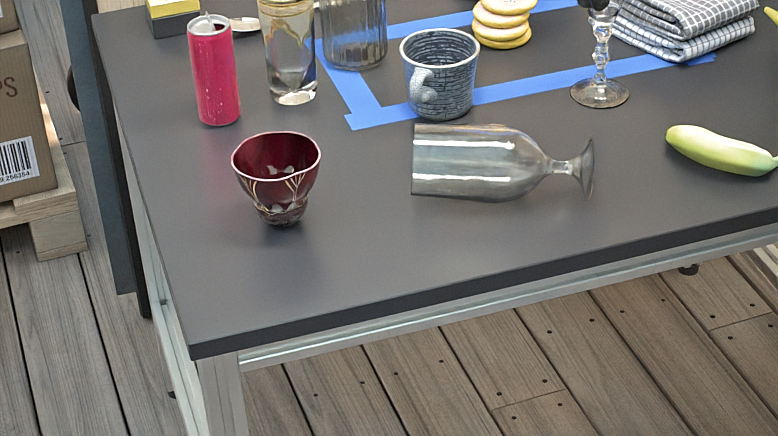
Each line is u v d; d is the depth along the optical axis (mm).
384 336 1468
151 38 1904
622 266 1528
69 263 2690
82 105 2302
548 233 1502
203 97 1683
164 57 1859
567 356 2408
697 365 2371
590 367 2383
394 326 1465
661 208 1529
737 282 2548
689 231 1503
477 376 2379
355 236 1513
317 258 1485
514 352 2424
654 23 1777
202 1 1987
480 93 1744
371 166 1622
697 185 1561
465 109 1694
